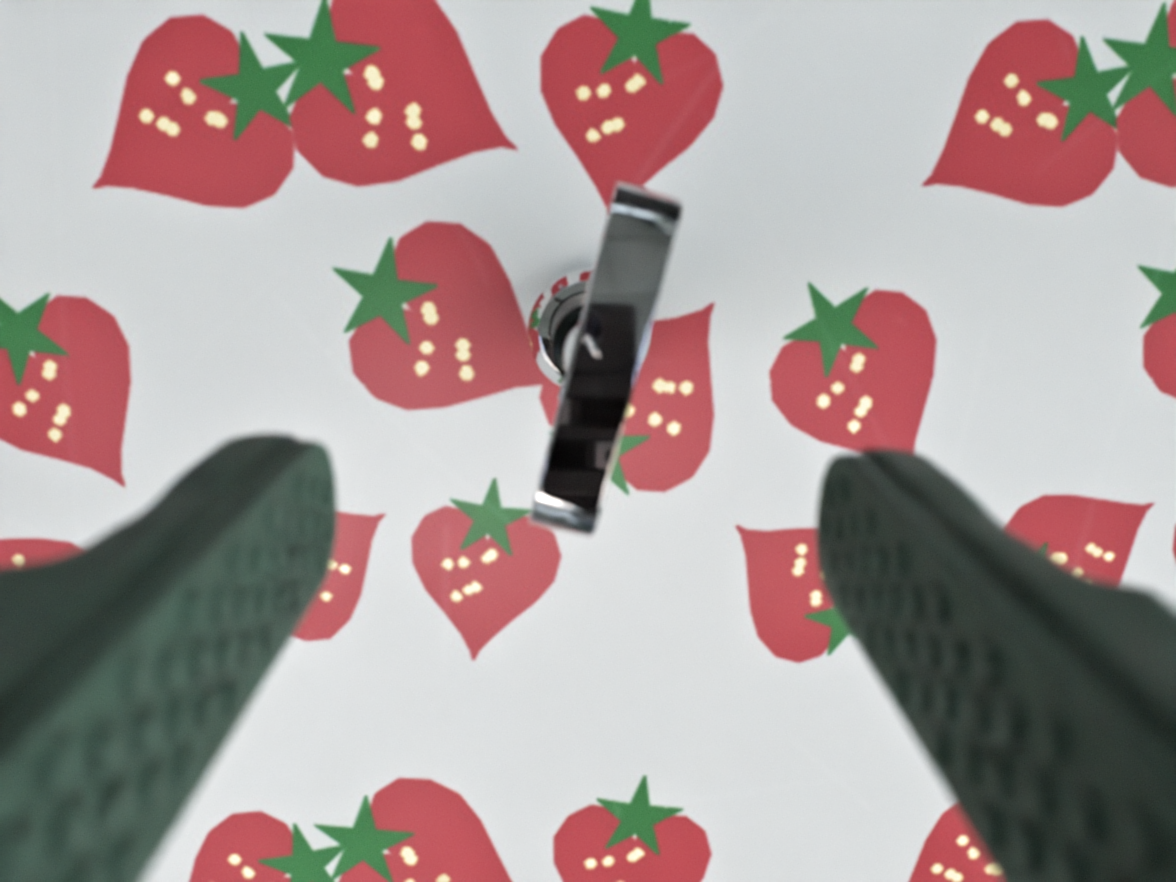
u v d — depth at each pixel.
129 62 0.268
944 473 0.087
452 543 0.296
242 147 0.274
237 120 0.272
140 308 0.280
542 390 0.289
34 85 0.268
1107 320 0.292
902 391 0.293
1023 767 0.054
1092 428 0.298
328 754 0.306
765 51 0.275
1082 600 0.059
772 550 0.300
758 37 0.274
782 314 0.288
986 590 0.062
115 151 0.272
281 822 0.310
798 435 0.294
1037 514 0.302
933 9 0.274
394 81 0.272
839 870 0.321
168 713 0.057
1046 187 0.284
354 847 0.312
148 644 0.054
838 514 0.092
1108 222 0.287
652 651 0.305
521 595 0.300
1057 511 0.302
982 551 0.067
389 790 0.309
